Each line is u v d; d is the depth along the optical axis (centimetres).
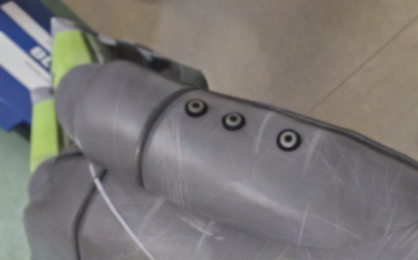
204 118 5.9
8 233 21.6
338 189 5.5
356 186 5.4
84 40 8.4
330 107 110.2
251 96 115.6
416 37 91.5
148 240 6.4
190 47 110.6
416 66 95.9
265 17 98.3
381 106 105.6
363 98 105.4
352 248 5.5
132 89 6.2
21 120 22.2
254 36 102.5
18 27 23.7
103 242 6.7
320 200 5.5
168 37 110.7
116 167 6.6
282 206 5.6
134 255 6.5
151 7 106.2
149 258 6.5
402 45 93.5
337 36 96.2
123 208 6.6
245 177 5.7
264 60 106.2
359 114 109.1
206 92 6.3
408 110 104.3
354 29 94.0
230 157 5.7
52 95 11.0
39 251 7.9
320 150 5.6
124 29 113.6
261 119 5.9
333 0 91.1
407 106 103.6
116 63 6.5
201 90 6.4
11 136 23.4
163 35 110.8
